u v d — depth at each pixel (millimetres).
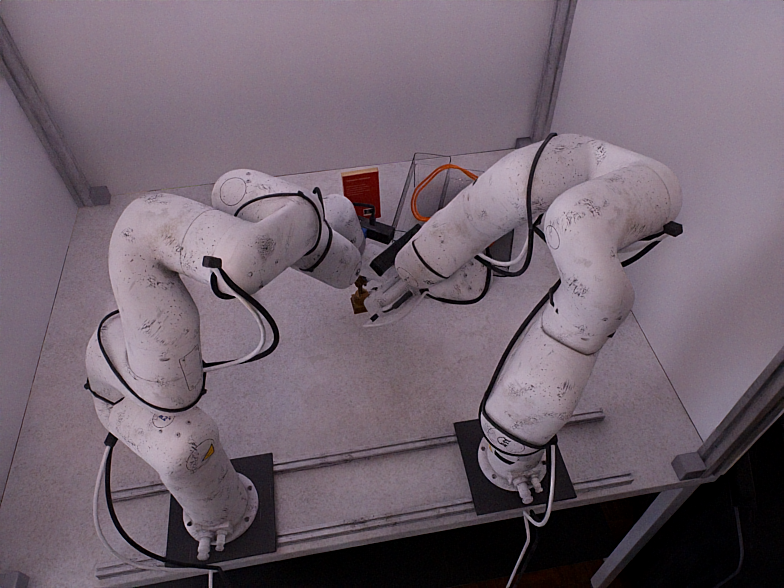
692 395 1141
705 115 988
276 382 1224
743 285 954
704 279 1052
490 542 1584
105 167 1545
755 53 860
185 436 779
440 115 1598
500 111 1621
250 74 1422
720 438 1016
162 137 1508
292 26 1354
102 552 1012
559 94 1555
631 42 1179
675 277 1141
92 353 752
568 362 714
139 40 1321
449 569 1542
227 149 1565
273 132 1551
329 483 1085
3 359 1140
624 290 632
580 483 1061
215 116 1489
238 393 1209
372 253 1148
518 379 717
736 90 908
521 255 803
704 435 1120
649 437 1135
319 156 1631
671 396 1192
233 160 1594
